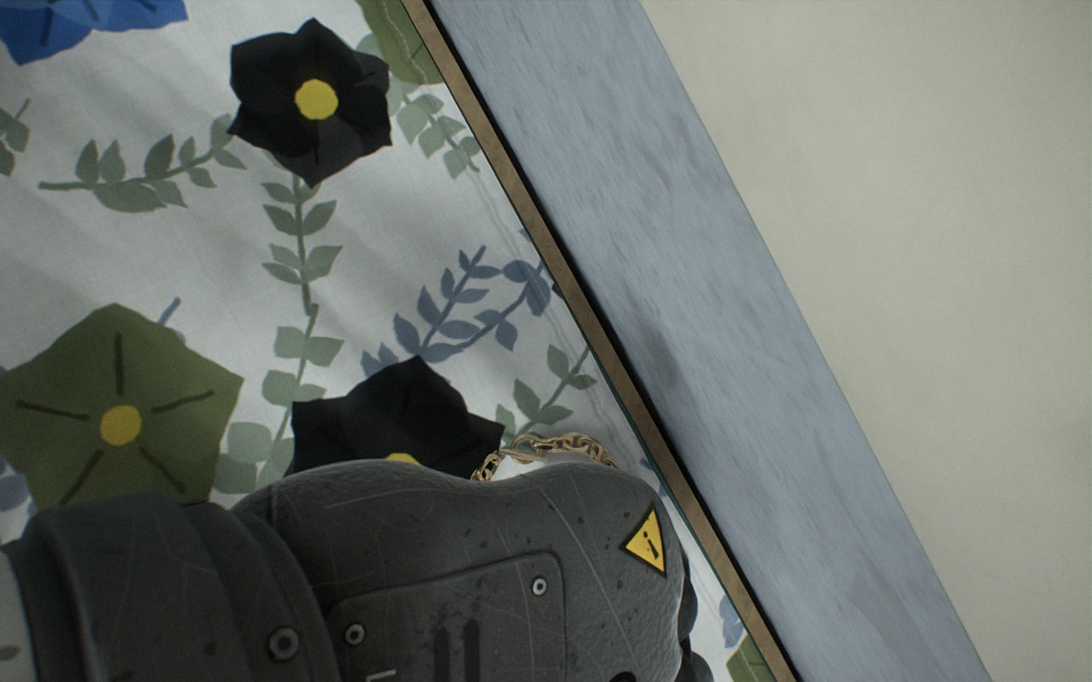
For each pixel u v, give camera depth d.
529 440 0.219
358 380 0.207
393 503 0.086
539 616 0.089
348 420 0.206
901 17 0.051
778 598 0.223
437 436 0.212
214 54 0.200
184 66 0.198
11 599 0.053
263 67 0.203
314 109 0.207
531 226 0.223
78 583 0.053
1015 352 0.058
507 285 0.219
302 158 0.205
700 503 0.251
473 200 0.217
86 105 0.191
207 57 0.200
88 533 0.059
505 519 0.093
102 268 0.191
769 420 0.153
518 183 0.222
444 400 0.213
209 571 0.059
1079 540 0.063
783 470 0.161
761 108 0.072
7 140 0.186
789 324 0.122
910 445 0.080
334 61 0.209
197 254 0.197
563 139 0.179
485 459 0.209
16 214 0.186
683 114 0.117
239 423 0.198
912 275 0.065
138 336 0.192
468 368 0.215
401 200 0.212
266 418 0.200
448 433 0.213
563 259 0.225
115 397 0.190
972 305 0.060
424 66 0.215
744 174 0.082
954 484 0.076
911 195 0.060
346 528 0.081
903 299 0.068
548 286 0.222
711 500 0.235
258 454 0.199
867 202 0.065
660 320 0.184
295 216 0.204
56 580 0.056
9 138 0.187
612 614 0.098
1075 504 0.061
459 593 0.083
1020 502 0.068
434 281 0.213
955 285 0.060
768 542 0.201
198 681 0.052
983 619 0.085
